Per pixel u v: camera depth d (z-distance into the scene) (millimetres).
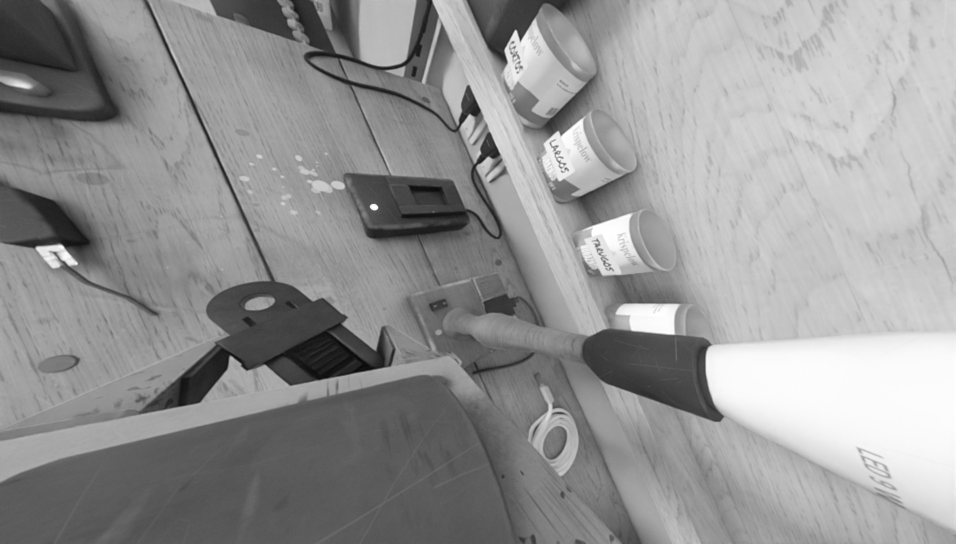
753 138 130
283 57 259
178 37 211
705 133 144
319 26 425
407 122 333
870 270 115
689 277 179
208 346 80
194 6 456
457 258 325
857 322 124
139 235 171
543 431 322
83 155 165
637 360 84
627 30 156
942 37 86
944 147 92
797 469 168
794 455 167
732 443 198
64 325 145
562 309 347
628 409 183
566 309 340
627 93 168
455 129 360
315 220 237
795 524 182
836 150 111
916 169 98
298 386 51
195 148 199
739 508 213
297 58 267
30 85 148
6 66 149
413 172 318
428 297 257
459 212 277
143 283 166
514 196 342
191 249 184
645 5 145
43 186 153
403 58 455
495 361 319
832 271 125
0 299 136
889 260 110
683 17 134
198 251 186
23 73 152
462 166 373
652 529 364
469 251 340
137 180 177
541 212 181
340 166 265
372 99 310
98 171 167
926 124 94
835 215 118
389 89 329
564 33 168
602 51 171
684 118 149
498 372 317
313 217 237
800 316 140
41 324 141
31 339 138
